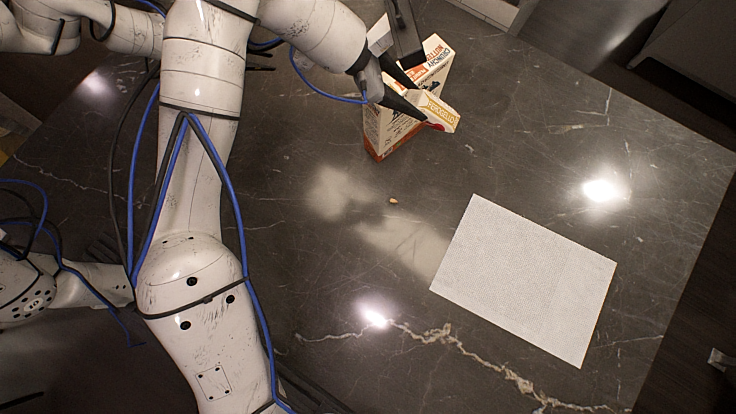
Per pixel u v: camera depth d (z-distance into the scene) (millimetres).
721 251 1715
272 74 1022
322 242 904
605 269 887
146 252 289
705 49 1616
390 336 849
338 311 863
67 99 1003
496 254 896
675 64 1752
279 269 888
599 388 821
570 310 863
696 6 1503
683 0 1694
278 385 377
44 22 443
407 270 887
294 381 789
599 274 884
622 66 1962
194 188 331
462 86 1011
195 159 312
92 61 1974
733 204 1772
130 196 336
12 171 951
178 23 275
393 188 938
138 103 1000
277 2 334
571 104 997
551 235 907
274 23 347
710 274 1689
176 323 283
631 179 944
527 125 982
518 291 874
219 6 275
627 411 810
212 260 295
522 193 935
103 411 1551
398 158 959
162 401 1560
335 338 848
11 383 1579
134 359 1602
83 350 1611
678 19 1583
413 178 945
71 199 932
